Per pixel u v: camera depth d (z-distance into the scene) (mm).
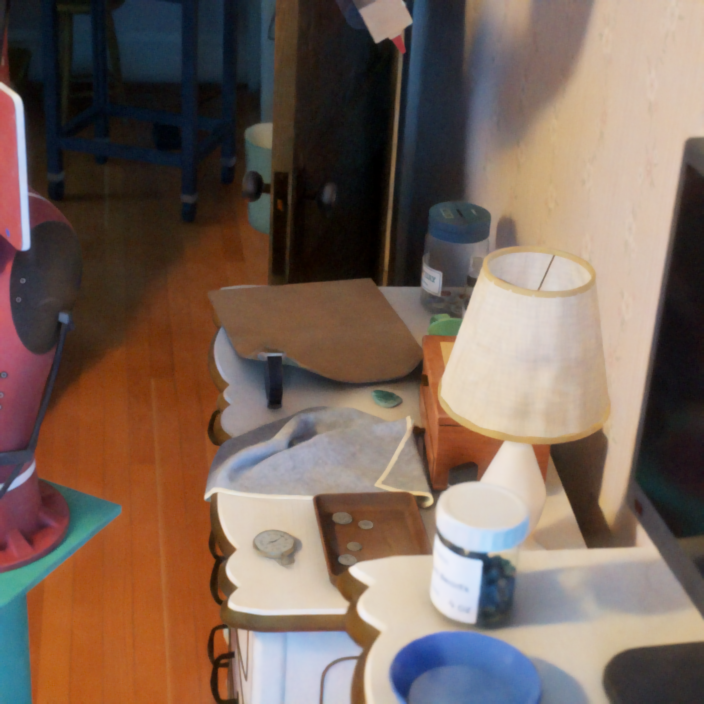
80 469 3334
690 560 1003
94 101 4881
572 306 1553
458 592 1048
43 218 1676
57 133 4583
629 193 1820
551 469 1945
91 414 3547
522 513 1042
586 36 1976
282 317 2284
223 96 4745
